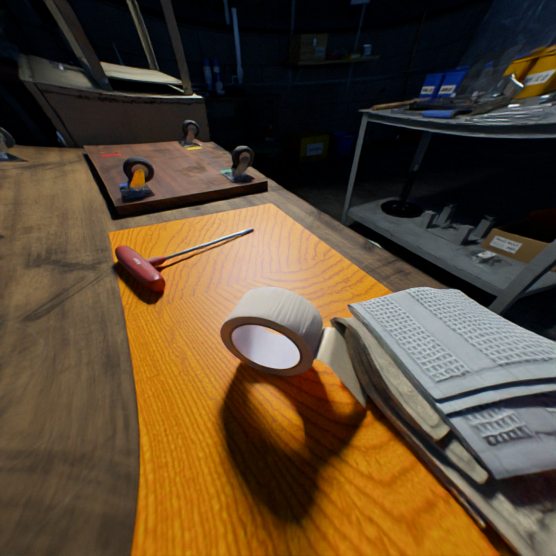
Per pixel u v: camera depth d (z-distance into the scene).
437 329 0.285
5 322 0.328
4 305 0.349
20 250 0.440
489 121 1.201
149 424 0.235
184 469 0.213
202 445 0.223
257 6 3.044
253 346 0.275
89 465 0.221
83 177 0.698
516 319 1.451
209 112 2.479
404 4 3.717
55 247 0.448
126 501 0.206
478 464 0.213
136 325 0.318
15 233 0.478
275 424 0.233
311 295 0.359
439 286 0.379
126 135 0.932
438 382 0.240
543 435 0.231
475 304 0.339
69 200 0.589
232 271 0.400
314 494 0.203
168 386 0.259
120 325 0.320
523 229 1.634
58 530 0.204
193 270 0.401
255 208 0.575
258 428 0.231
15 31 2.516
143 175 0.557
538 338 0.295
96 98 0.864
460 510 0.207
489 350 0.268
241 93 2.653
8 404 0.260
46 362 0.286
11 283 0.380
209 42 2.888
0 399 0.264
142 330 0.312
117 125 0.910
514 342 0.277
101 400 0.253
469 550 0.198
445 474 0.211
